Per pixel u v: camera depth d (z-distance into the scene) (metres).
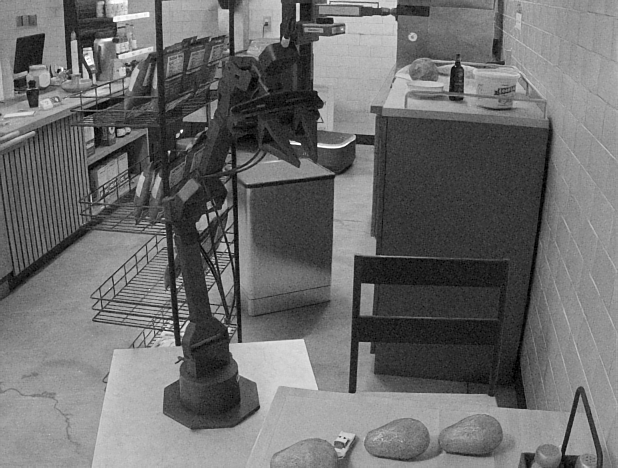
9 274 3.212
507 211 2.318
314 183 2.993
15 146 2.858
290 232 3.030
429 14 4.010
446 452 1.080
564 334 1.801
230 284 3.323
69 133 3.661
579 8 1.795
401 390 2.557
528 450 1.077
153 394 1.417
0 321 3.002
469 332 1.687
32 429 2.263
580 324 1.624
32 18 6.362
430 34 4.055
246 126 0.981
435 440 1.111
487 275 1.649
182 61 1.681
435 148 2.287
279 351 1.596
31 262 3.375
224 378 1.338
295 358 1.568
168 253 1.700
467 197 2.328
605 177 1.482
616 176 1.387
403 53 4.133
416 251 2.441
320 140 5.300
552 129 2.210
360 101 6.112
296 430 1.140
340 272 3.579
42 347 2.799
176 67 1.646
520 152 2.231
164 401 1.379
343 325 3.041
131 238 4.009
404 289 2.506
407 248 2.443
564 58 2.023
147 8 6.147
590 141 1.647
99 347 2.819
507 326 2.480
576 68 1.840
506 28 3.790
